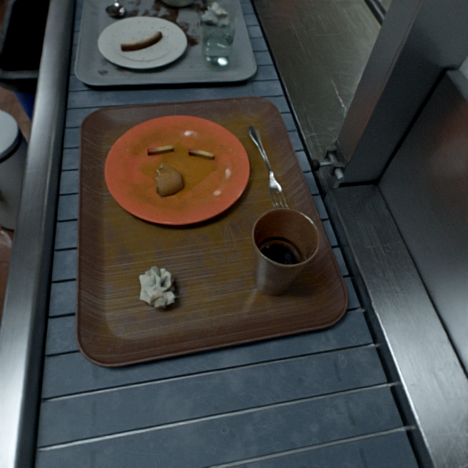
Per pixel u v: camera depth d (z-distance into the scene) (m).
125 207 0.547
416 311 0.486
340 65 0.796
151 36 0.775
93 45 0.776
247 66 0.764
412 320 0.479
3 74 1.131
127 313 0.484
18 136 1.283
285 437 0.424
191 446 0.413
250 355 0.470
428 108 0.461
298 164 0.619
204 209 0.559
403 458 0.421
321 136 0.678
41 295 0.474
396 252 0.531
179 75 0.746
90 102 0.693
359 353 0.480
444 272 0.467
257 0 0.914
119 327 0.474
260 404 0.441
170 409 0.431
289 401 0.453
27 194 0.542
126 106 0.665
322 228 0.555
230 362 0.463
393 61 0.414
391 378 0.461
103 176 0.600
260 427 0.428
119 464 0.400
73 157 0.620
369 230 0.548
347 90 0.753
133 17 0.812
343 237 0.551
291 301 0.508
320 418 0.437
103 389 0.447
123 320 0.479
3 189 1.329
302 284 0.523
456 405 0.428
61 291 0.497
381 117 0.479
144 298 0.476
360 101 0.495
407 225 0.532
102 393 0.436
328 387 0.456
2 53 1.191
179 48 0.767
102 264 0.518
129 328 0.474
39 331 0.455
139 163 0.609
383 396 0.454
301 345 0.480
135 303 0.492
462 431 0.414
